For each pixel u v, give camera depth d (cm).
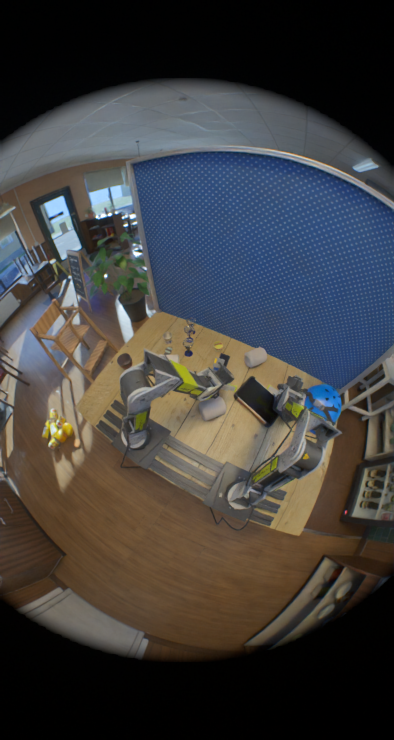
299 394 49.3
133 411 36.9
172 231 58.9
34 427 147.9
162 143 174.6
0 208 105.8
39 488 113.4
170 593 64.7
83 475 125.1
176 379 34.3
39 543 66.3
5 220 136.3
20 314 274.0
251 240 47.5
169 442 65.1
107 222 320.4
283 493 50.5
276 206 32.9
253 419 71.4
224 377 55.1
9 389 175.4
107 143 114.7
